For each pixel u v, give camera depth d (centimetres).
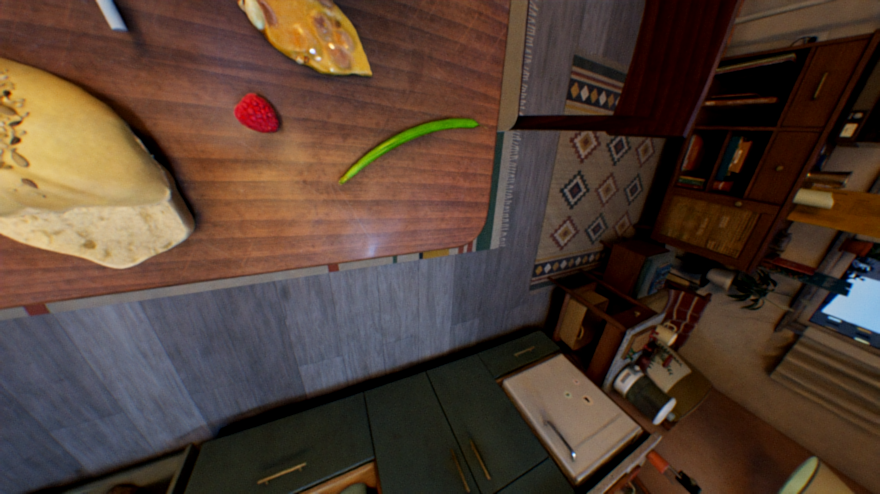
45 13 11.3
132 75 13.5
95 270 15.7
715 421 156.4
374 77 19.3
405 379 124.7
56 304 63.5
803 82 107.1
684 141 155.3
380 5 17.6
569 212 149.5
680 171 159.2
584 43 111.1
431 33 19.8
